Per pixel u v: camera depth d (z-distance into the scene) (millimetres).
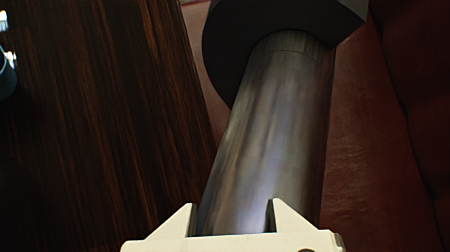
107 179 669
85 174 668
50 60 687
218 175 269
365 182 1012
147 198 670
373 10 1026
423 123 955
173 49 705
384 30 1021
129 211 665
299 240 179
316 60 348
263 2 362
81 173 667
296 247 175
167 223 226
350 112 1031
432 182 970
